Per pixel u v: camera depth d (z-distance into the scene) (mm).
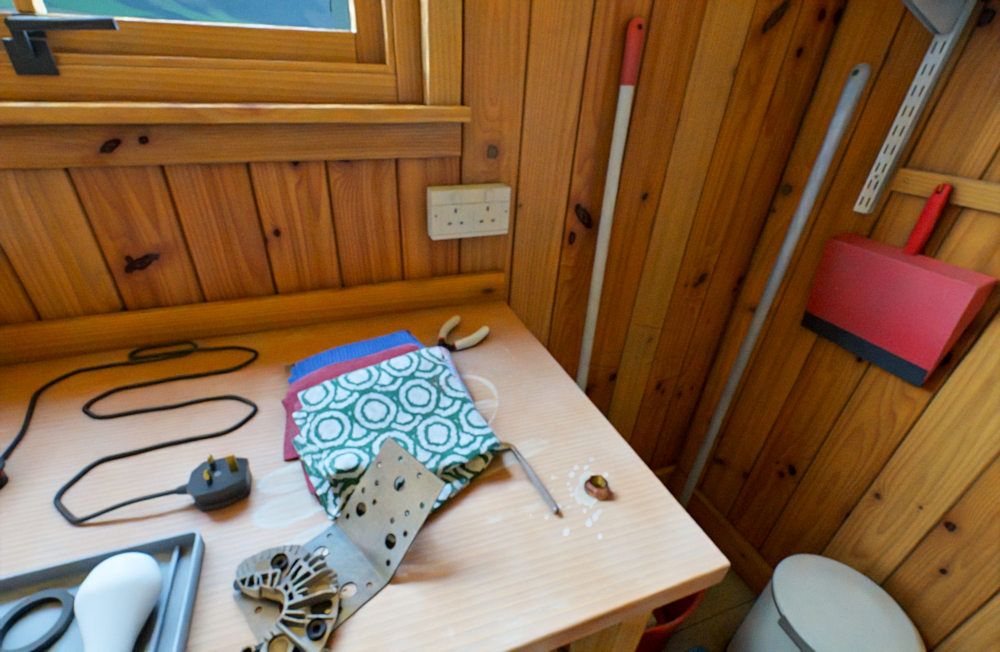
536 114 772
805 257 1007
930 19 695
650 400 1295
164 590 388
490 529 460
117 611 339
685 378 1298
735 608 1228
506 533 457
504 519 471
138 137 598
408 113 677
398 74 690
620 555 440
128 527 450
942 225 776
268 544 439
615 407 1257
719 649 1139
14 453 529
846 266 880
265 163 674
